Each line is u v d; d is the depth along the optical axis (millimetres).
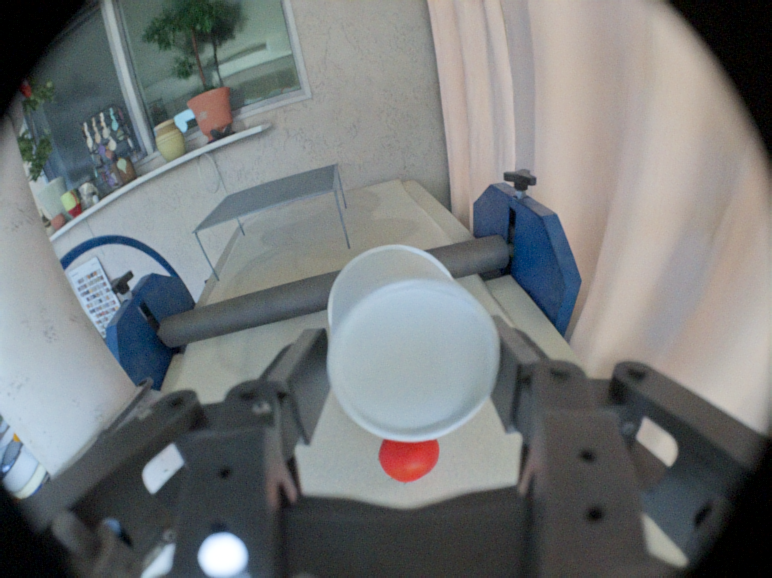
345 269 150
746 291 144
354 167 1226
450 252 500
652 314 363
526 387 60
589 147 409
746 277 144
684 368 247
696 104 162
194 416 54
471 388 78
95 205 828
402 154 1222
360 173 1248
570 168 455
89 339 118
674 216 266
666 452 288
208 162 1071
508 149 669
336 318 85
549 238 393
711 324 202
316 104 1025
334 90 1001
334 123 1089
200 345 530
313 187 671
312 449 339
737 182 160
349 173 1240
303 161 1168
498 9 427
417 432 78
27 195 90
